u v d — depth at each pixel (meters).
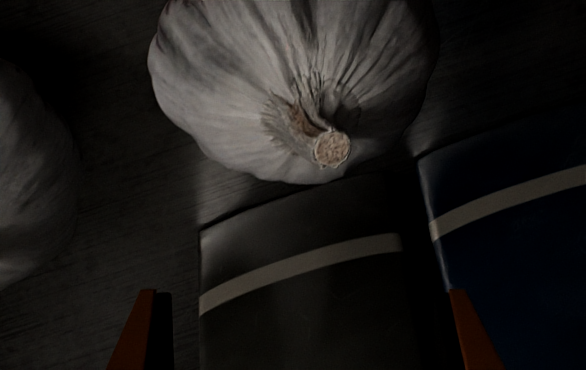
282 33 0.263
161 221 0.340
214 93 0.271
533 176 0.310
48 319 0.357
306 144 0.260
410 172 0.336
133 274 0.350
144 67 0.313
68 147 0.294
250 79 0.267
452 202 0.315
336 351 0.290
